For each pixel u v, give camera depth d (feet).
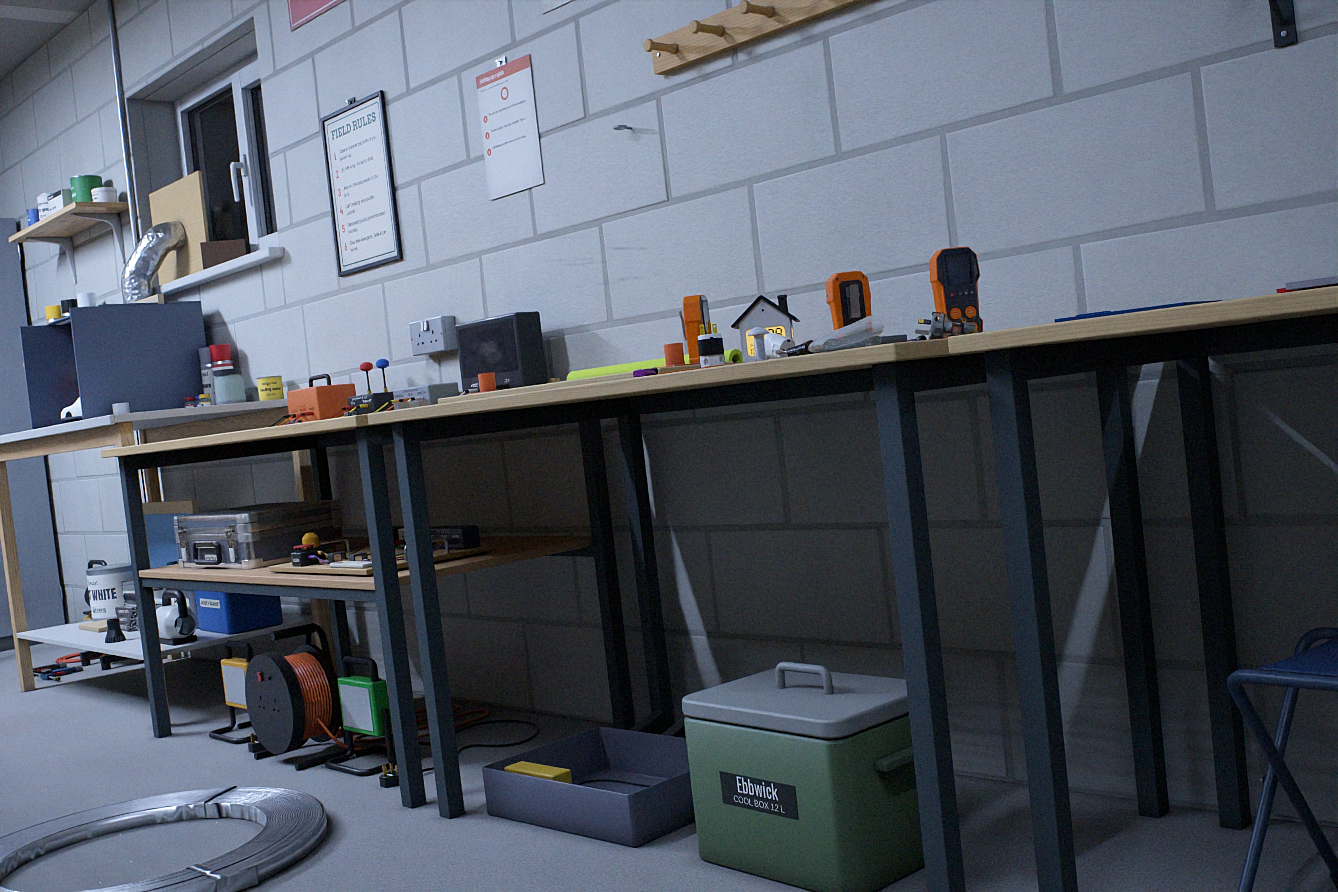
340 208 12.004
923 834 5.429
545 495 10.302
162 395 13.613
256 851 7.397
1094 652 7.038
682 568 9.275
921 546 5.355
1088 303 6.865
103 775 10.054
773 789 6.320
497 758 9.327
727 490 8.877
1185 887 5.727
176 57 14.192
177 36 14.123
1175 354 6.132
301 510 10.454
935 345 5.347
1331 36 5.862
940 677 5.395
